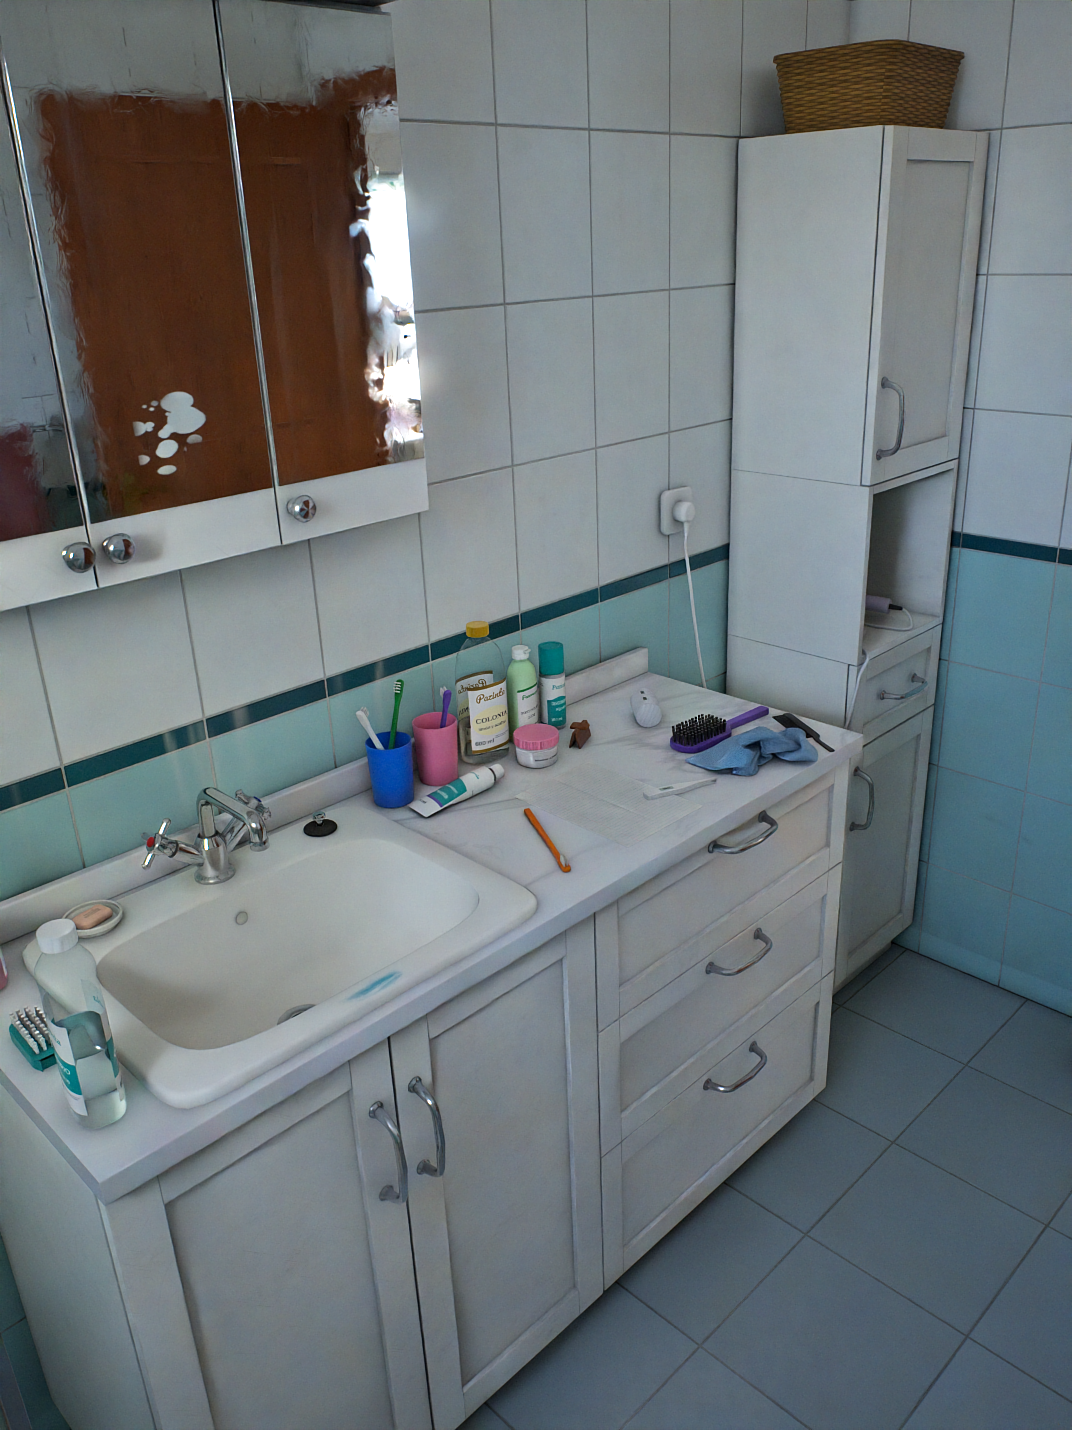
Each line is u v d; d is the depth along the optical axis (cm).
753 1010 194.8
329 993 153.4
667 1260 198.0
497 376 181.4
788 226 205.5
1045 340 215.3
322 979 156.2
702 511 228.0
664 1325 186.1
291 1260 130.5
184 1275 119.7
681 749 188.9
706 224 207.8
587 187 185.0
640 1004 168.3
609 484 206.5
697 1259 197.9
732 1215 206.6
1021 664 237.9
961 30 209.2
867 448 207.8
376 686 179.5
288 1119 123.8
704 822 166.6
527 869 156.0
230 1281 124.6
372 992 128.8
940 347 217.4
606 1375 178.2
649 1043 174.1
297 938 159.3
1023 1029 251.0
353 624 173.3
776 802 181.9
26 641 138.6
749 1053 196.7
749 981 191.9
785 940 197.5
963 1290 189.9
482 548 188.3
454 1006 138.7
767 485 225.3
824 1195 210.0
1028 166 208.2
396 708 175.5
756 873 184.5
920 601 246.3
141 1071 118.1
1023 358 219.1
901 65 191.0
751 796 173.7
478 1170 151.5
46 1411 168.5
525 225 177.8
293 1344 134.3
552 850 159.4
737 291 217.0
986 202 215.3
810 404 213.2
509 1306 164.8
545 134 176.2
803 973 204.0
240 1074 117.3
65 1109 115.2
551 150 177.8
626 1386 176.3
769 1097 208.3
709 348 217.1
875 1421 169.5
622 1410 172.7
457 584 186.3
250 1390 131.0
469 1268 155.5
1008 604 236.0
